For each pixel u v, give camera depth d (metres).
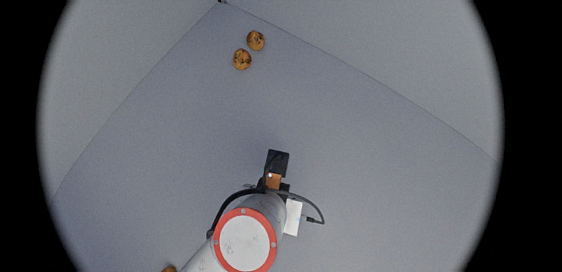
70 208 0.649
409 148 0.719
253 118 0.768
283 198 0.386
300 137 0.739
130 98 0.807
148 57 0.811
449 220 0.625
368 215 0.642
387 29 0.629
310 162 0.707
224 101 0.795
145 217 0.646
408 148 0.719
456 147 0.716
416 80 0.702
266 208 0.266
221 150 0.725
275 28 0.925
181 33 0.901
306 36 0.869
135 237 0.623
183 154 0.722
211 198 0.668
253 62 0.858
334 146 0.726
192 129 0.755
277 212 0.289
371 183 0.678
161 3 0.735
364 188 0.673
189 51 0.885
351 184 0.679
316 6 0.725
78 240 0.610
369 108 0.777
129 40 0.699
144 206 0.658
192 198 0.668
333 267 0.591
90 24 0.548
